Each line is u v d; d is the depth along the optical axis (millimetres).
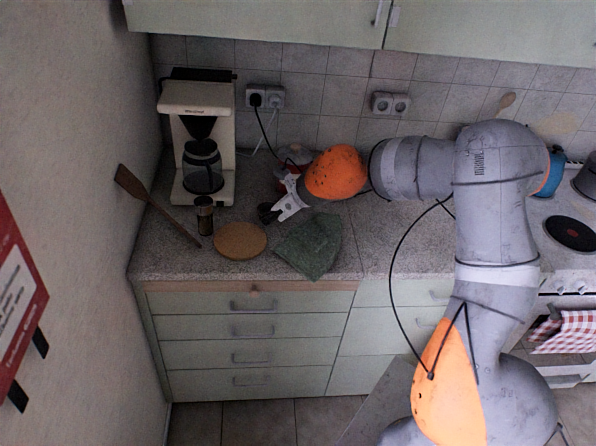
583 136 1635
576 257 1284
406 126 1529
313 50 1306
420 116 1505
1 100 505
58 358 673
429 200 1409
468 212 668
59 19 655
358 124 1504
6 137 518
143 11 893
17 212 547
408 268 1159
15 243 478
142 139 1188
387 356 1498
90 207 804
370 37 979
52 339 651
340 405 1758
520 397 621
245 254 1116
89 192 798
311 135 1517
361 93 1422
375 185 869
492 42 1014
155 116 1346
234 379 1489
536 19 984
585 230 1381
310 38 967
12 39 525
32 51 575
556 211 1458
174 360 1379
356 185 961
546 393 643
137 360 1167
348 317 1302
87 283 795
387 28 969
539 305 1348
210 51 1277
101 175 862
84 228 776
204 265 1086
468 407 620
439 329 701
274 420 1681
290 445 1616
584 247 1313
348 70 1361
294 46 1291
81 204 760
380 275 1139
